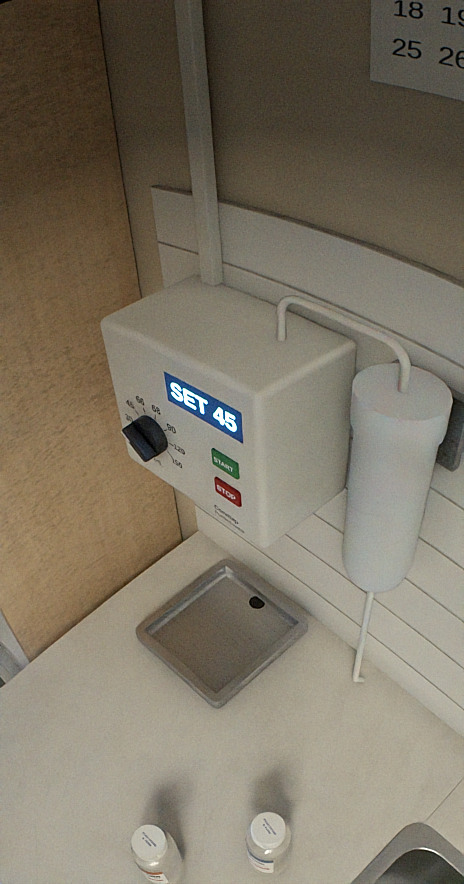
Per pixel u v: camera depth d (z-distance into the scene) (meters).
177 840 0.851
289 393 0.522
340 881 0.821
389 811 0.856
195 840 0.850
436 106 0.298
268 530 0.653
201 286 0.589
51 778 0.893
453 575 0.683
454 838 0.836
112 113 0.475
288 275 0.529
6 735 0.923
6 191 0.483
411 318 0.476
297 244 0.490
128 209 0.600
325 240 0.467
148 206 0.578
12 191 0.488
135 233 0.629
